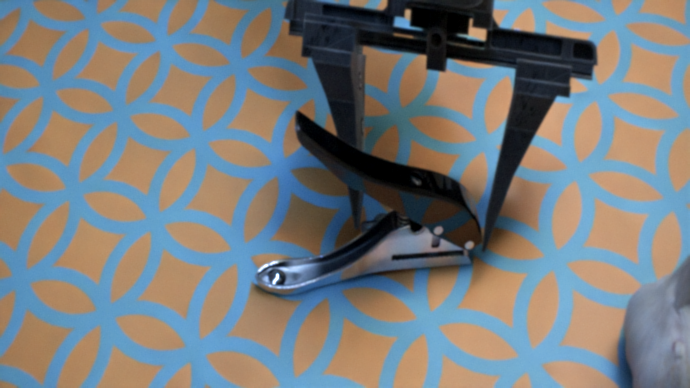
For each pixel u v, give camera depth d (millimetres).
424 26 547
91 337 566
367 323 562
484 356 546
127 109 667
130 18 718
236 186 624
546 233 591
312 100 662
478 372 540
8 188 633
